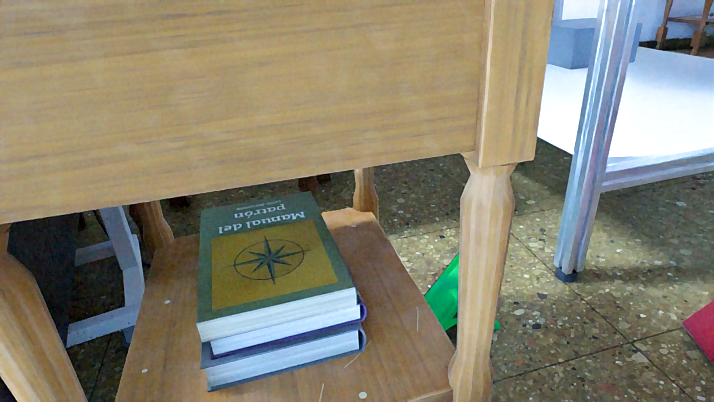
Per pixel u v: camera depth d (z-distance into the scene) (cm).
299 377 40.8
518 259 87.6
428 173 126.3
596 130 66.8
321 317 41.1
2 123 20.3
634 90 108.9
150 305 51.0
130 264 78.9
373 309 48.6
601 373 62.3
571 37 129.9
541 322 71.9
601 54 64.0
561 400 58.8
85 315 79.4
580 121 69.4
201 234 49.6
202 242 48.1
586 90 67.0
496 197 29.4
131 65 20.6
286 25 21.7
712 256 84.7
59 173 21.9
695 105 95.7
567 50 132.5
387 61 23.7
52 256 60.5
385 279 53.1
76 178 22.2
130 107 21.4
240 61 21.8
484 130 26.4
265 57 22.0
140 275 77.3
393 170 129.4
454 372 38.1
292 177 25.2
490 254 31.2
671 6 251.5
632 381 60.8
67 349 72.1
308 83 23.2
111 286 86.7
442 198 112.3
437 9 23.2
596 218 99.6
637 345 66.4
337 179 125.9
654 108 95.3
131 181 23.0
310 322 40.9
